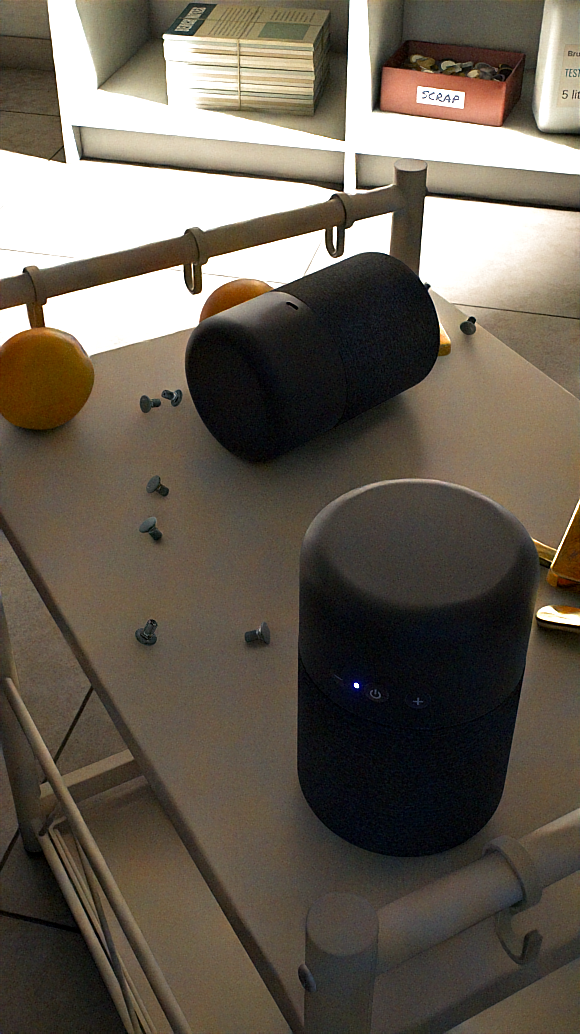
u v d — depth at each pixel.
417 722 0.474
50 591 0.677
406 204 0.920
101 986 1.030
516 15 2.459
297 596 0.673
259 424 0.727
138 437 0.792
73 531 0.717
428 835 0.519
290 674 0.627
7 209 2.220
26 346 0.763
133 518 0.727
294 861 0.538
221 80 2.305
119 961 1.003
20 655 1.335
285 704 0.611
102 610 0.664
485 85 2.225
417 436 0.792
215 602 0.669
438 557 0.470
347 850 0.543
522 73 2.338
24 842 1.126
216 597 0.672
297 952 0.504
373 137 2.228
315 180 2.314
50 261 2.061
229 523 0.723
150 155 2.368
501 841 0.454
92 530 0.718
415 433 0.795
